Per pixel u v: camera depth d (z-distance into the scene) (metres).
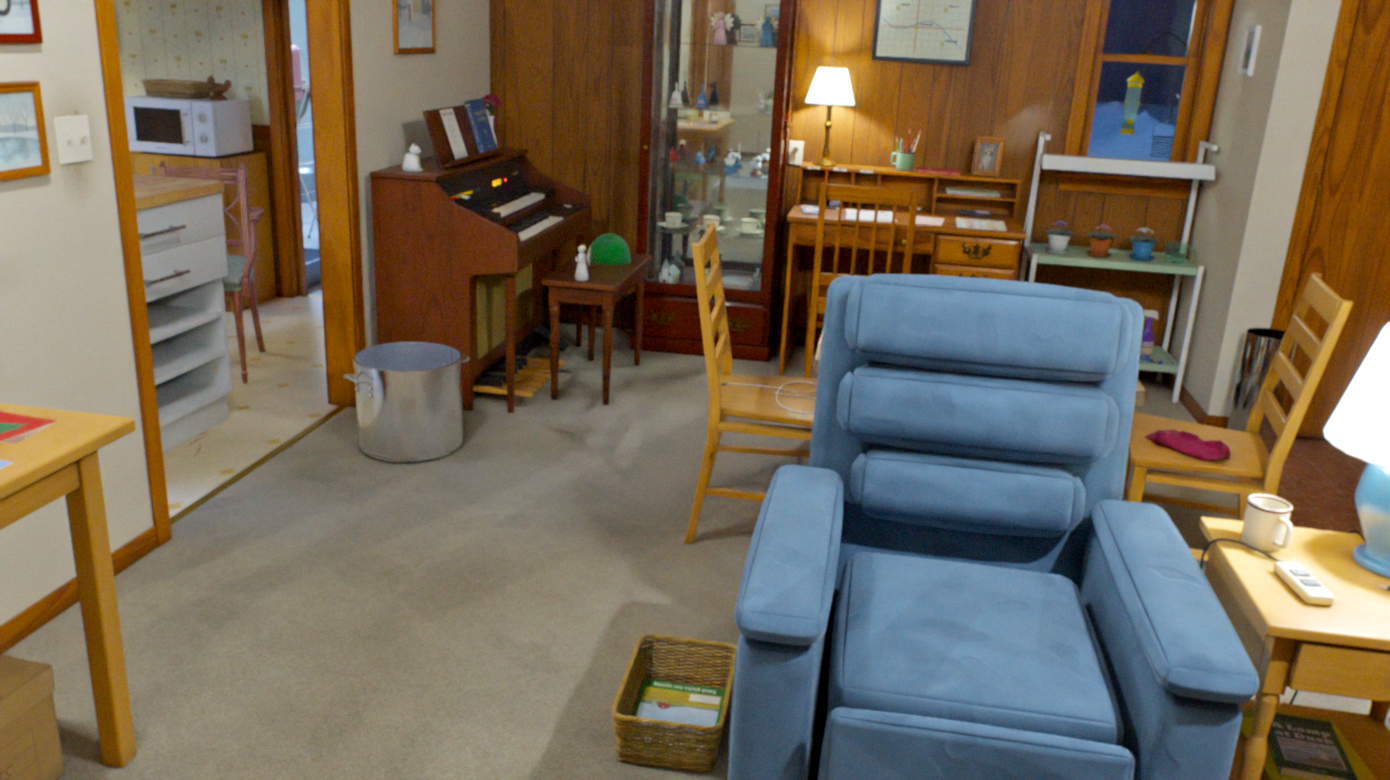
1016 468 2.377
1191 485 3.087
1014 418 2.325
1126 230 5.330
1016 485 2.358
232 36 5.810
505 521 3.573
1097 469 2.433
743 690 1.907
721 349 3.476
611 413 4.615
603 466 4.058
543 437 4.311
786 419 3.312
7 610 2.734
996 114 5.274
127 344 3.079
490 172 4.933
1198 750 1.788
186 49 5.876
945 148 5.360
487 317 4.626
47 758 2.257
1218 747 1.782
